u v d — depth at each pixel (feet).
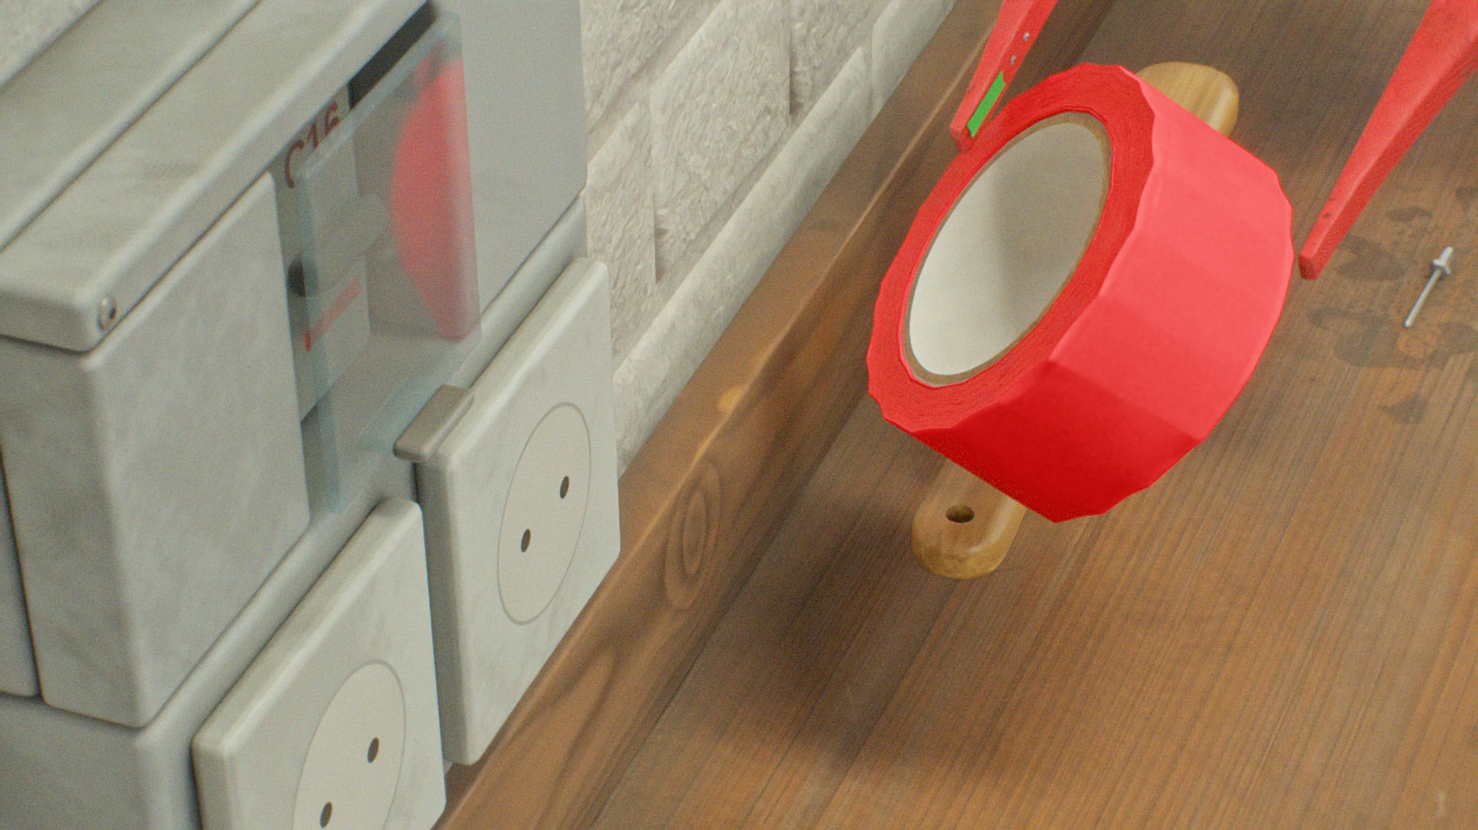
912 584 3.476
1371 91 4.239
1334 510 3.564
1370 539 3.525
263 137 2.107
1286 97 4.230
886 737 3.290
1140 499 3.584
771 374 3.416
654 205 3.304
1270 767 3.248
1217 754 3.264
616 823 3.199
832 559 3.510
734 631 3.420
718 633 3.418
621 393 3.296
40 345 1.981
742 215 3.535
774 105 3.538
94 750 2.147
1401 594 3.453
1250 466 3.627
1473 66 3.091
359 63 2.209
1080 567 3.494
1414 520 3.549
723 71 3.384
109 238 1.995
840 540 3.535
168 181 2.044
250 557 2.208
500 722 2.587
